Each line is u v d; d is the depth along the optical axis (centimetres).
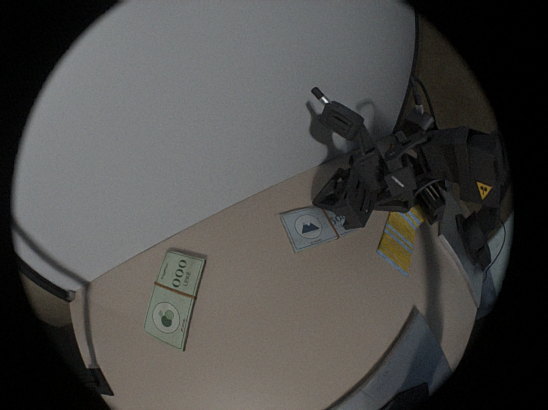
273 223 26.2
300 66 15.7
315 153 32.5
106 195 12.6
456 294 12.2
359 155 16.9
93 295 14.4
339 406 6.5
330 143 33.2
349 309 17.1
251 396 9.6
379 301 17.1
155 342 13.0
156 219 20.0
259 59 12.8
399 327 13.5
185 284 18.6
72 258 11.2
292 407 8.1
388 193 18.5
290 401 8.9
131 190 14.8
